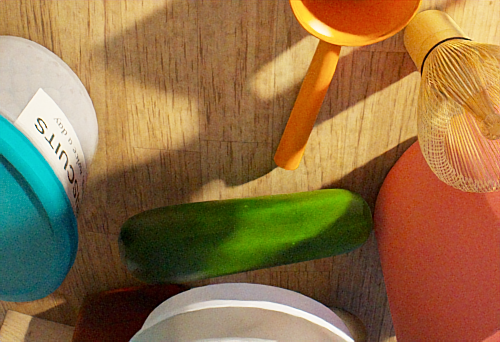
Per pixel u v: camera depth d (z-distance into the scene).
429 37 0.281
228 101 0.310
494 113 0.222
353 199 0.312
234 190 0.328
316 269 0.357
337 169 0.334
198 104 0.308
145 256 0.272
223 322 0.116
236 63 0.304
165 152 0.314
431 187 0.287
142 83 0.299
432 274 0.238
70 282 0.335
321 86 0.288
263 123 0.317
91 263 0.332
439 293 0.225
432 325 0.215
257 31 0.300
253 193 0.331
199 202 0.309
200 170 0.321
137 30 0.290
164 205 0.325
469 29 0.319
